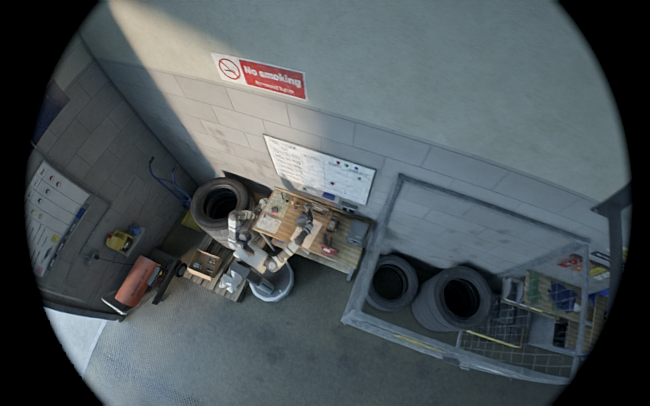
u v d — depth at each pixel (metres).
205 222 2.652
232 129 2.109
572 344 2.174
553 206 1.448
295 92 1.484
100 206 2.436
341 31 1.068
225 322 3.088
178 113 2.207
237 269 2.154
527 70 0.896
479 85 1.036
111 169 2.440
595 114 0.890
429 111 1.256
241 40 1.292
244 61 1.412
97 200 2.383
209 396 2.721
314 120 1.638
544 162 1.218
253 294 3.235
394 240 2.857
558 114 0.980
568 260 1.810
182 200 3.435
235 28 1.236
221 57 1.443
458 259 2.652
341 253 2.523
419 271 3.338
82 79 1.854
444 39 0.935
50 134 1.737
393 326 1.365
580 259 1.760
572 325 2.258
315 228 2.637
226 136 2.249
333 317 3.111
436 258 2.851
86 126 2.047
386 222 1.626
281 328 3.061
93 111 2.064
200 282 3.160
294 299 3.207
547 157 1.185
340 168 1.983
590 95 0.842
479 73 0.992
